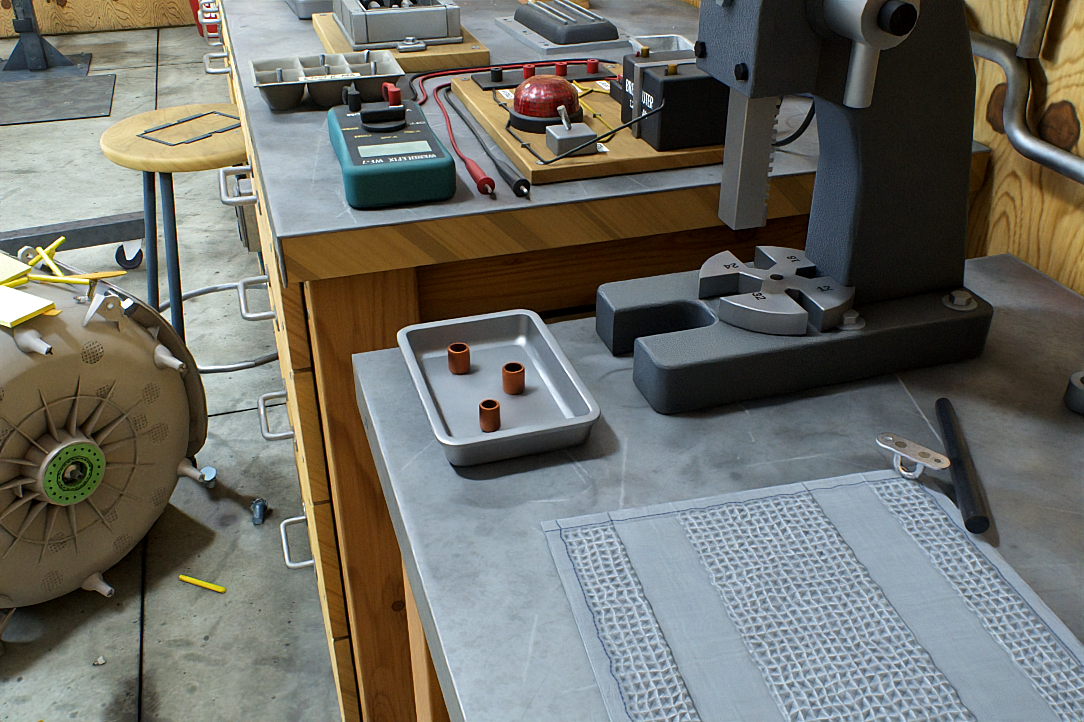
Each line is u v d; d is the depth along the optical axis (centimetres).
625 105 91.7
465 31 122.3
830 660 50.1
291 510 188.6
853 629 51.8
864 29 56.1
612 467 64.0
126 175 338.3
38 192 325.3
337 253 77.5
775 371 69.8
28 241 260.4
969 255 97.6
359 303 83.2
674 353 68.3
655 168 86.6
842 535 58.1
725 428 67.7
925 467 61.4
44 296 152.3
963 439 64.5
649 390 69.3
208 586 170.4
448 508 60.6
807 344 69.6
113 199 320.1
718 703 47.8
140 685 154.7
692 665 49.8
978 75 92.7
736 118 66.5
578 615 52.7
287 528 184.2
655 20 135.6
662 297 75.3
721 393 69.3
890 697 48.1
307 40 126.3
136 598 169.0
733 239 94.6
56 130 378.7
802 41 60.9
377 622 101.3
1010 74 85.6
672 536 58.0
